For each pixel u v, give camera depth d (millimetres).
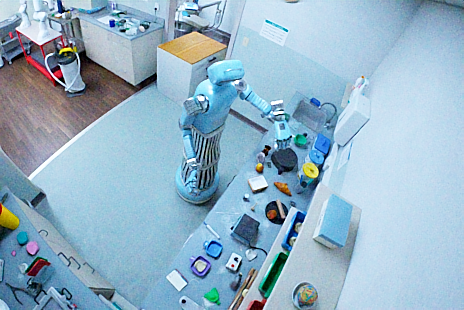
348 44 1769
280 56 2227
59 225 1728
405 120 828
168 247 1952
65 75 2387
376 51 1664
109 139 2445
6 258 809
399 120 888
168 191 2285
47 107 2443
